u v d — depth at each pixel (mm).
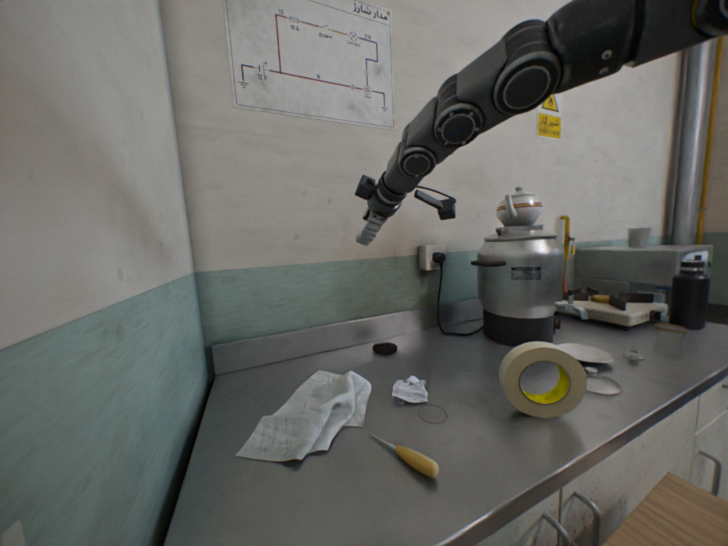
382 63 764
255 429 444
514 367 443
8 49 173
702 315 773
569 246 1207
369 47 744
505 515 305
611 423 424
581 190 1205
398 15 771
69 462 188
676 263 938
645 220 1468
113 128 304
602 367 599
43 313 180
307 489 336
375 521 294
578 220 1218
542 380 559
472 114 224
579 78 190
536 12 990
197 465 383
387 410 486
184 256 554
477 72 214
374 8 739
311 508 312
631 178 1368
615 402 475
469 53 885
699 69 1391
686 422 592
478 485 330
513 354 450
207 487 347
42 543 161
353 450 396
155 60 490
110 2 329
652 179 1457
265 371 663
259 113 649
